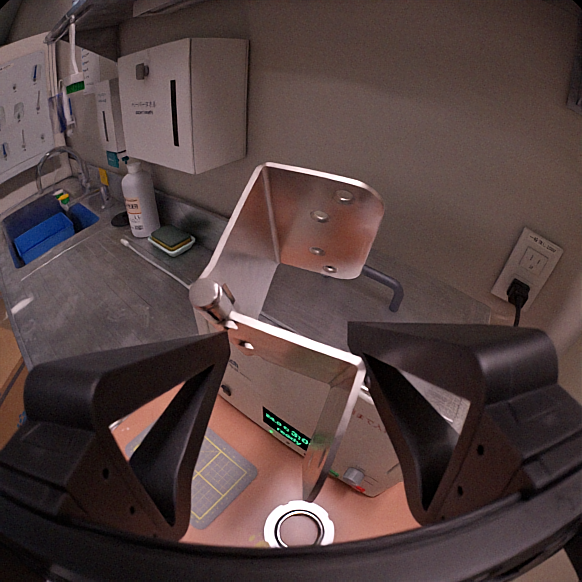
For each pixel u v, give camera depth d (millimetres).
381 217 123
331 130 425
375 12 265
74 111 921
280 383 302
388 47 293
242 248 122
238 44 376
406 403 79
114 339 541
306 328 266
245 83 442
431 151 353
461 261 414
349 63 339
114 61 579
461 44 235
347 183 111
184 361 76
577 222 261
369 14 272
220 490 362
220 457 400
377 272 278
